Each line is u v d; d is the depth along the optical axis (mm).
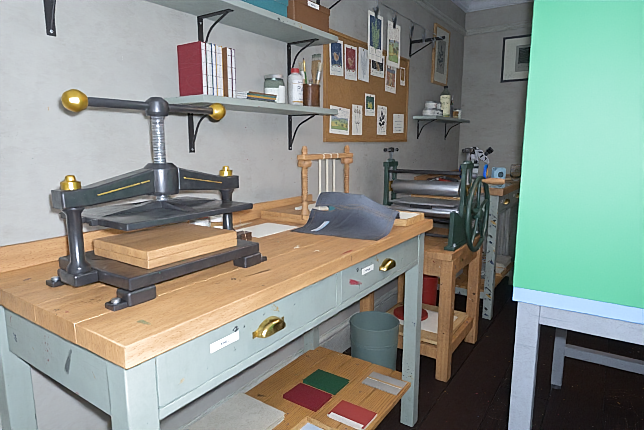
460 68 3769
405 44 2803
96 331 692
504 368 2270
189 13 1411
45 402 1155
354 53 2268
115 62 1228
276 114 1820
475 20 3710
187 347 775
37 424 1144
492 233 2807
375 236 1372
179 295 854
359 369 1878
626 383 2128
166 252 871
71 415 1216
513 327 2772
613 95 792
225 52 1355
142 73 1300
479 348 2491
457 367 2281
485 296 2888
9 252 1014
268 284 920
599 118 809
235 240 1029
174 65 1389
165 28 1350
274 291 918
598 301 855
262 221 1652
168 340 703
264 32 1656
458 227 2141
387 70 2598
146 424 715
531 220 898
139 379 696
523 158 890
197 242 934
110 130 1234
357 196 1508
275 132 1826
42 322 795
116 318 743
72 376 818
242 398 1622
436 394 2037
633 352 2441
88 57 1166
